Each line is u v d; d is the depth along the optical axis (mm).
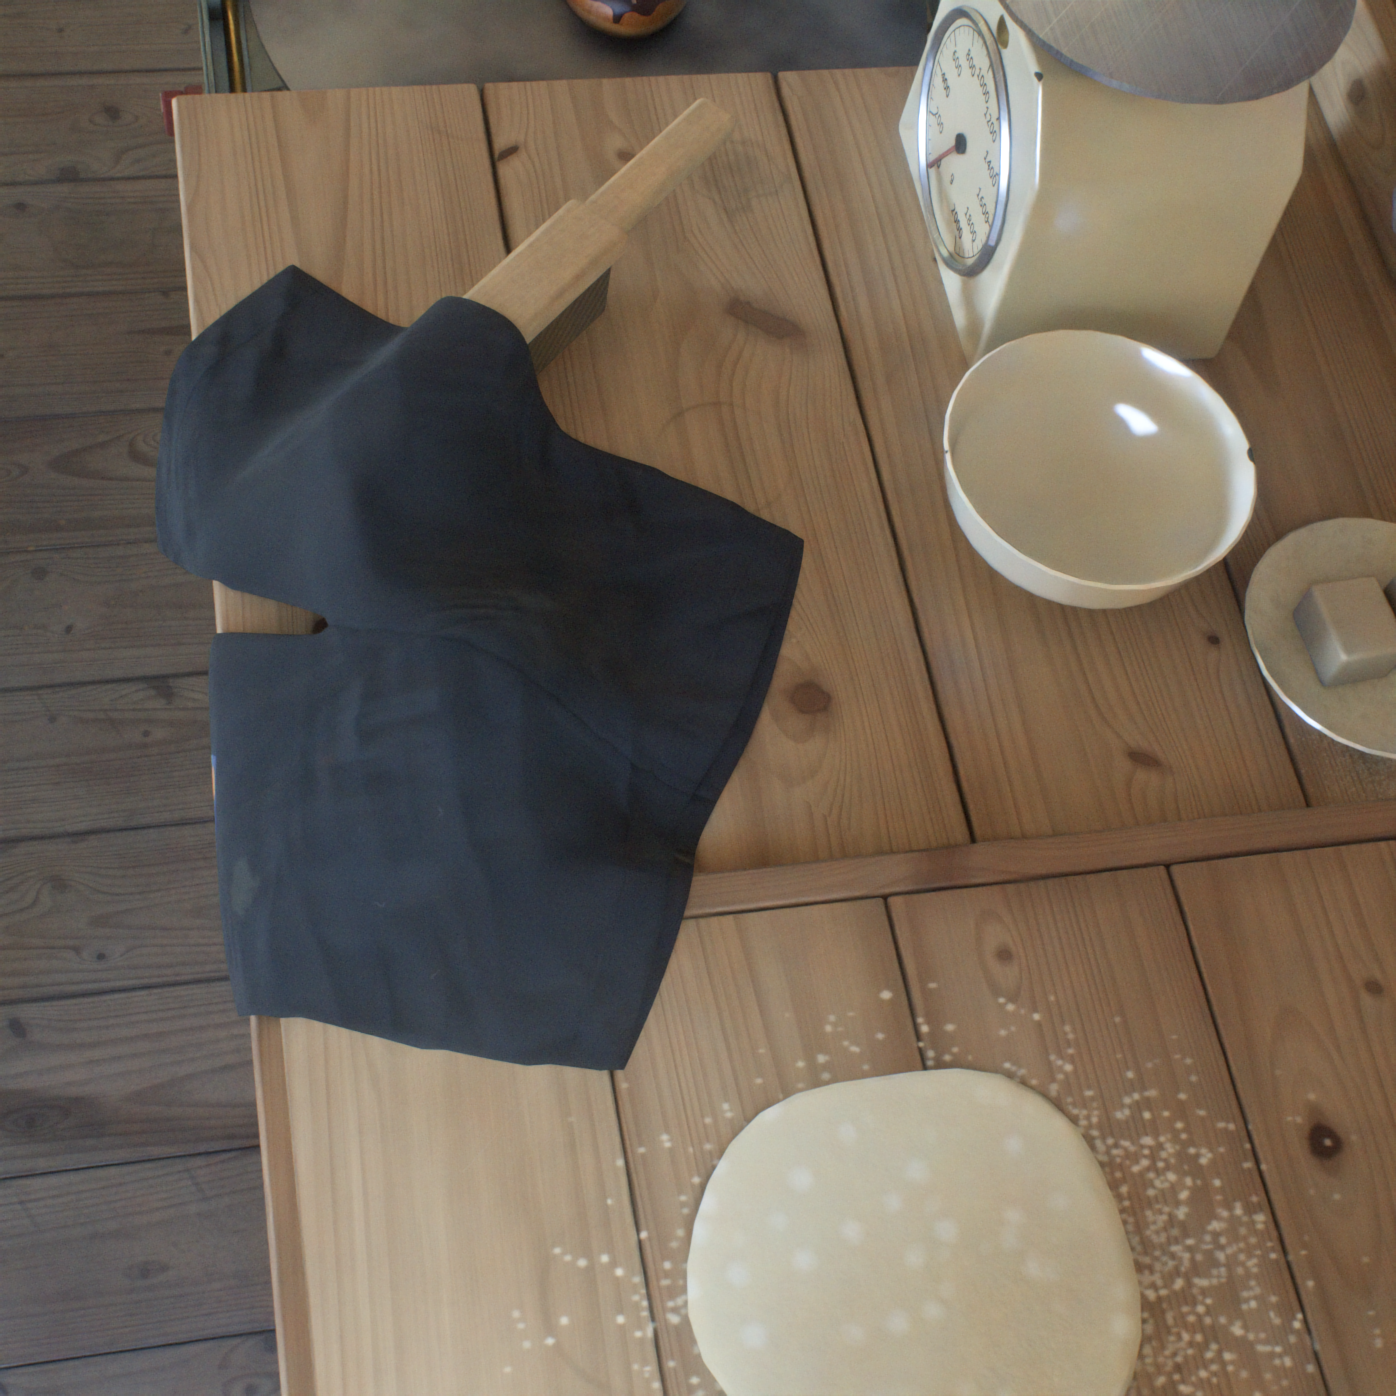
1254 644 1002
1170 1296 840
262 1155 850
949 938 903
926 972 895
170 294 2064
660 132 1134
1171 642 1015
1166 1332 833
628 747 938
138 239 2092
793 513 1026
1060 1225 846
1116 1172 862
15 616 1876
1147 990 903
